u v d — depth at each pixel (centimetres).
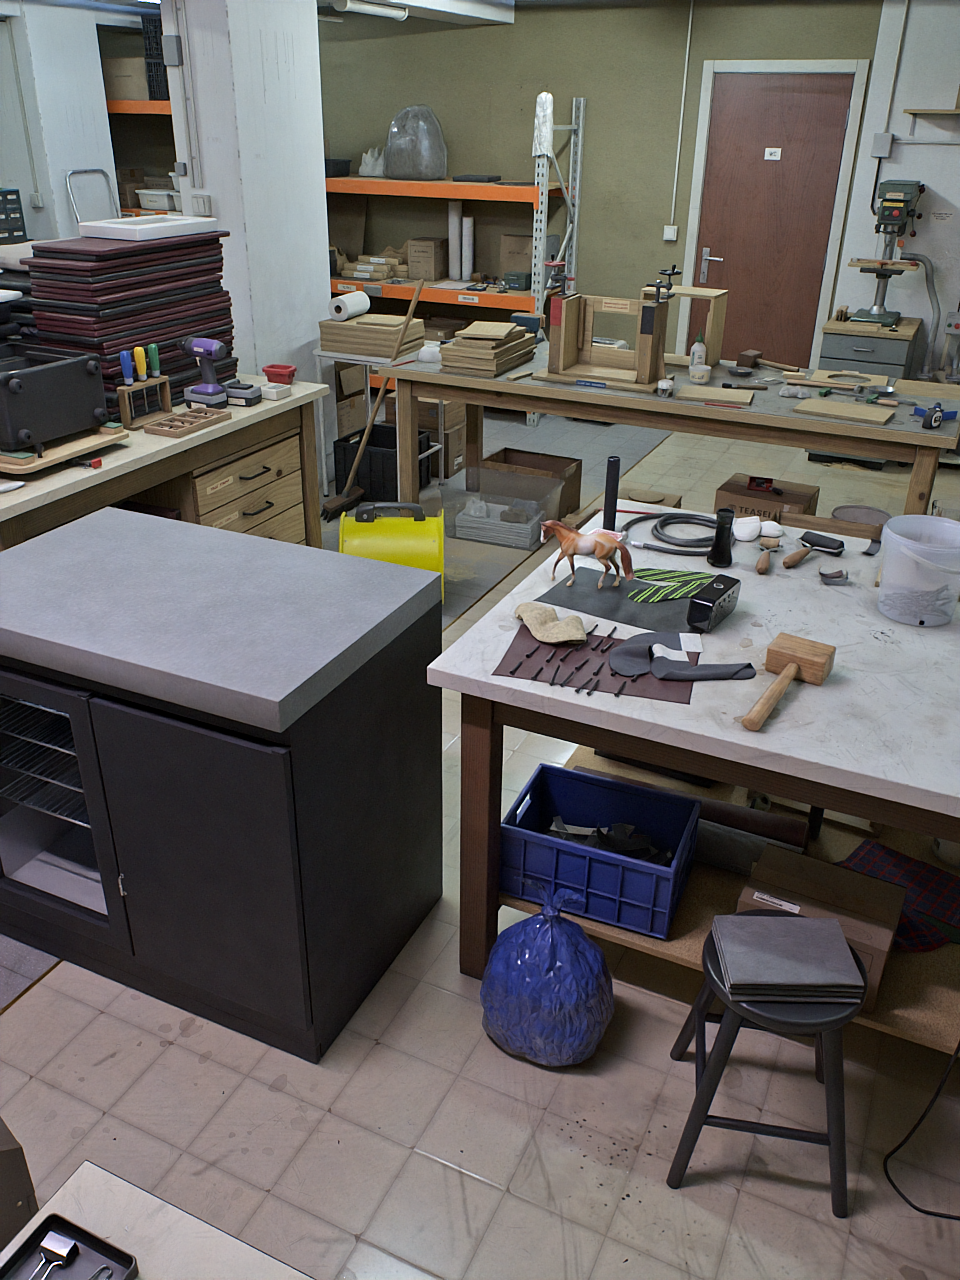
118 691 199.2
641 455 621.8
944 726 188.5
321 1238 188.4
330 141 721.6
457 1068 222.2
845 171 592.7
